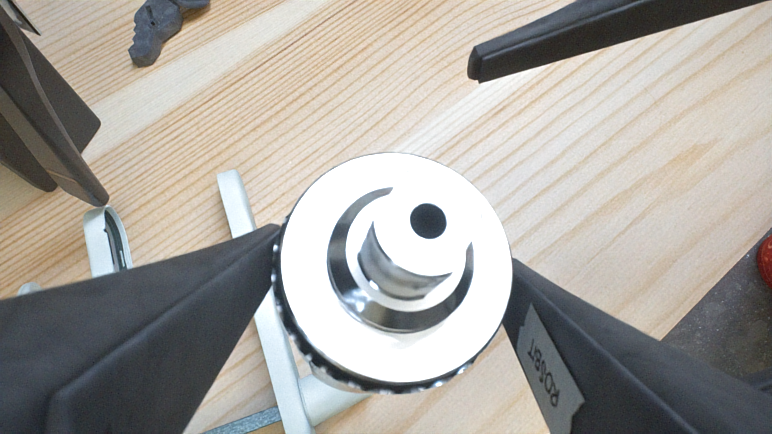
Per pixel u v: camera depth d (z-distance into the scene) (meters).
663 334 0.326
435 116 0.372
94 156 0.348
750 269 0.346
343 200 0.094
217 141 0.357
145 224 0.334
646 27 0.123
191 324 0.057
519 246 0.341
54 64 0.371
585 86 0.387
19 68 0.205
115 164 0.347
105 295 0.051
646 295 0.334
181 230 0.334
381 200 0.088
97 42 0.379
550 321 0.076
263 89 0.373
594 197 0.356
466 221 0.072
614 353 0.060
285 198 0.345
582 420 0.061
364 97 0.375
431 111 0.373
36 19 0.384
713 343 0.327
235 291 0.074
